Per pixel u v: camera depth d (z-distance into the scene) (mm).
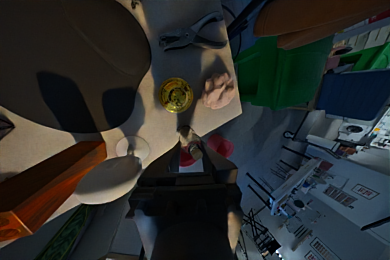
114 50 114
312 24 202
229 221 56
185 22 140
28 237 453
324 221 3038
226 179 76
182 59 159
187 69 168
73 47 105
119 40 112
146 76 150
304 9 195
